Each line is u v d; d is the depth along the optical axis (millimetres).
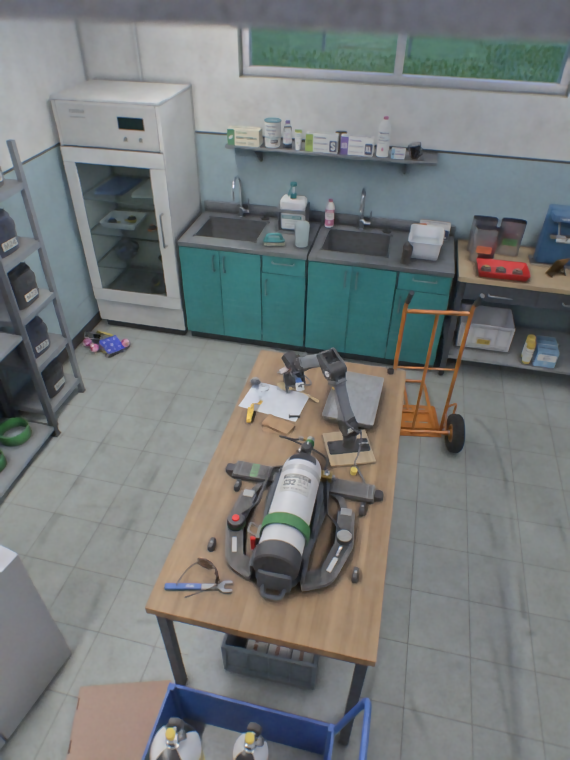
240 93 3914
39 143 3692
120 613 2770
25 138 3551
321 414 2650
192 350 4529
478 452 3671
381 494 2250
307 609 1881
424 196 4069
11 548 3053
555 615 2784
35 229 3282
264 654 2210
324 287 4034
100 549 3059
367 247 4292
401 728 2376
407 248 3755
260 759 1704
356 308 4082
